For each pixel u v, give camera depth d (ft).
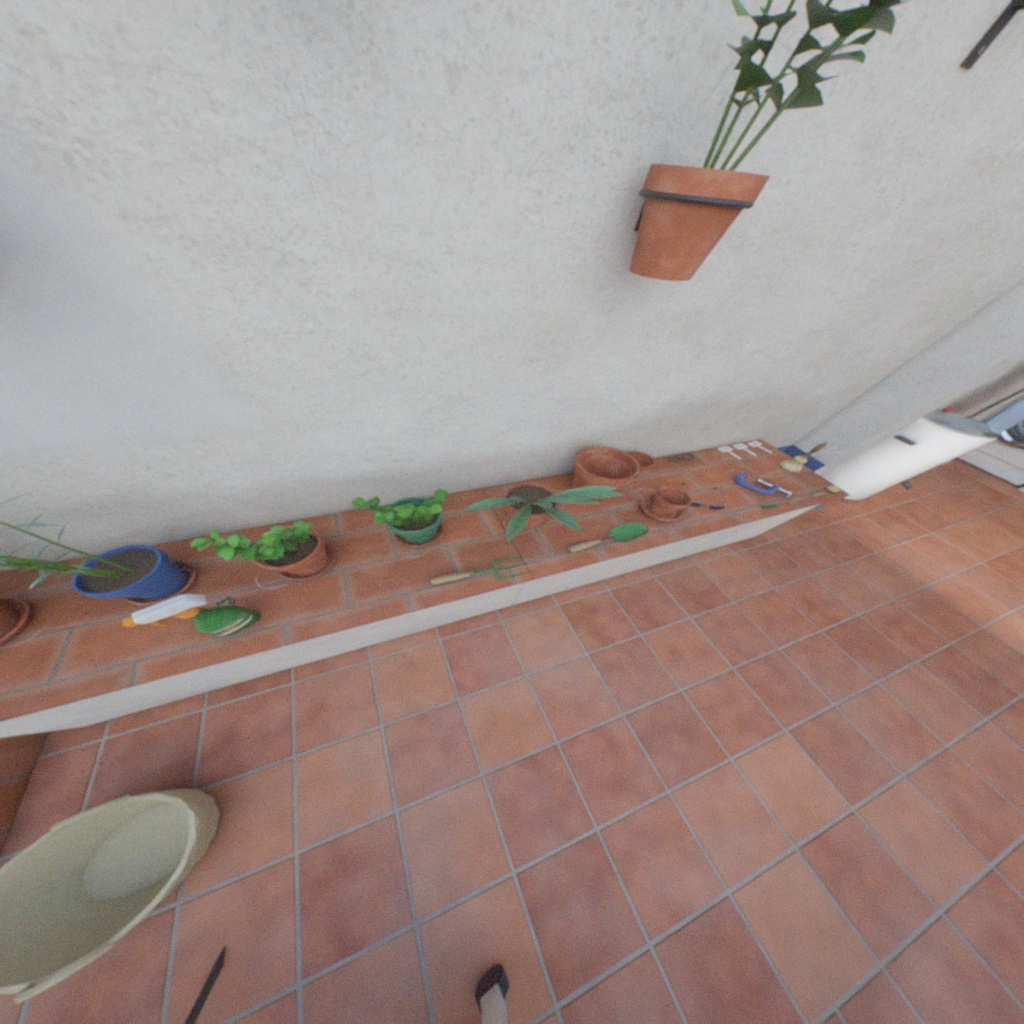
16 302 1.259
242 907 2.380
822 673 3.874
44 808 2.644
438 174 1.291
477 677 3.558
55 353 1.433
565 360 2.329
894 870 2.771
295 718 3.182
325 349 1.763
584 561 3.000
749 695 3.643
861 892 2.668
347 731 3.143
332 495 2.915
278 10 0.906
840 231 2.061
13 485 1.925
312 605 2.521
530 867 2.626
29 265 1.185
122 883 2.399
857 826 2.948
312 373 1.860
